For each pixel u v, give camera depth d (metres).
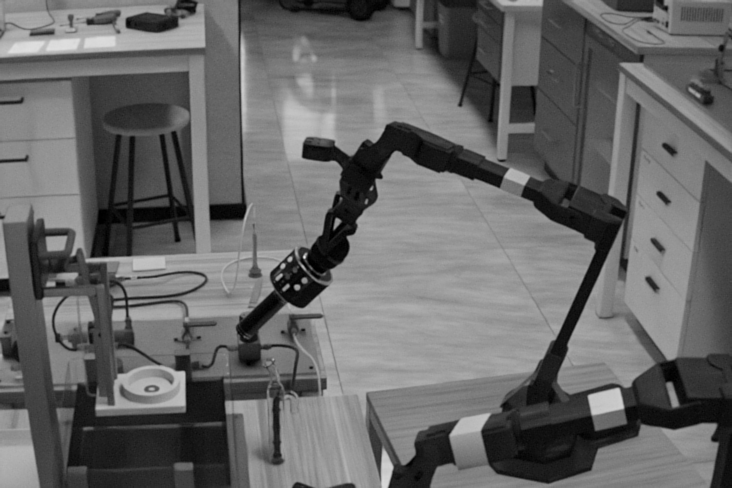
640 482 1.772
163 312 2.175
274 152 5.381
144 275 2.321
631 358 3.648
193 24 3.931
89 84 4.329
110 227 4.241
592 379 2.068
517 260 4.325
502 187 1.690
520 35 5.120
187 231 4.519
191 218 4.110
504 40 5.090
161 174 4.528
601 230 1.632
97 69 3.628
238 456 1.768
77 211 3.851
